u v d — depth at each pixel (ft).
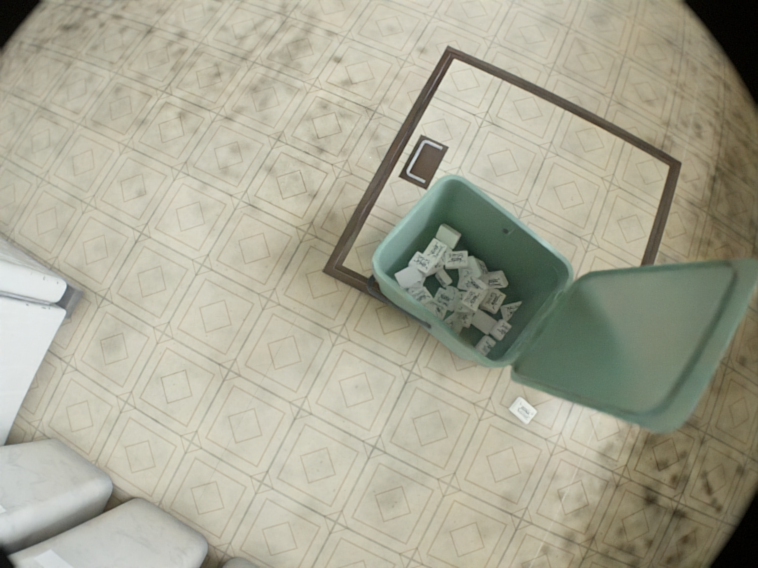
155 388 2.285
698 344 0.962
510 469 2.205
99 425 2.246
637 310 1.289
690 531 2.115
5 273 1.708
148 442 2.232
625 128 2.574
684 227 2.451
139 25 2.739
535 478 2.194
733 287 0.994
